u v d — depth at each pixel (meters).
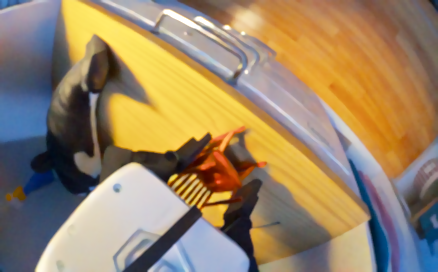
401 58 0.611
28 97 0.206
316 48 0.804
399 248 0.350
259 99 0.234
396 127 0.812
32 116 0.243
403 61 0.612
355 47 0.715
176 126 0.195
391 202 0.689
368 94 0.809
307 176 0.175
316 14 0.705
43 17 0.132
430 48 0.458
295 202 0.197
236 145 0.183
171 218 0.084
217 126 0.179
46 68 0.223
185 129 0.193
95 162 0.263
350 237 0.186
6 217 0.169
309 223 0.208
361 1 0.557
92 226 0.059
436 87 0.545
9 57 0.102
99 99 0.219
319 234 0.214
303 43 0.815
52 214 0.322
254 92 0.243
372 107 0.832
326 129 0.385
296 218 0.210
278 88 0.356
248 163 0.190
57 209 0.345
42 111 0.274
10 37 0.079
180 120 0.190
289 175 0.181
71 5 0.147
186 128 0.192
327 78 0.864
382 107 0.804
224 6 0.828
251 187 0.147
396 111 0.771
